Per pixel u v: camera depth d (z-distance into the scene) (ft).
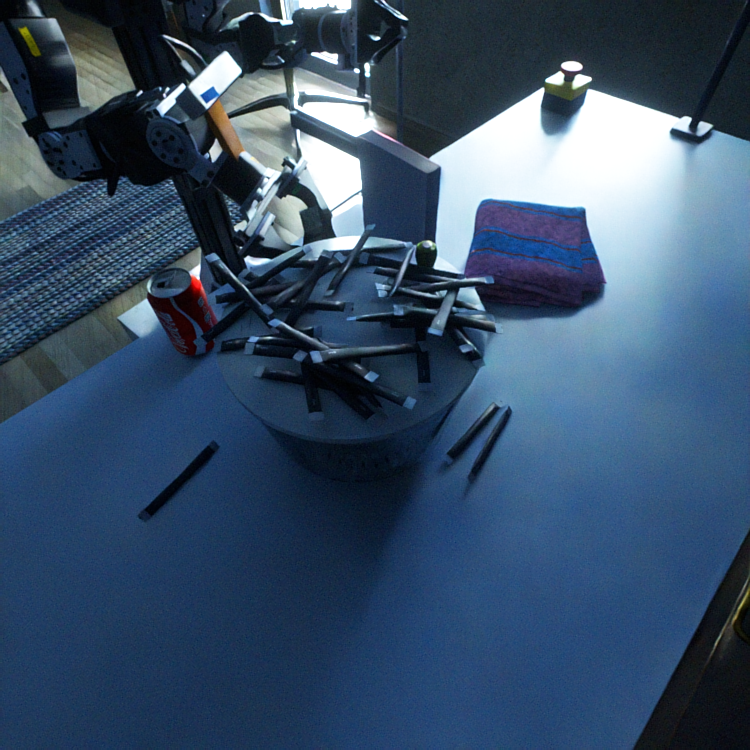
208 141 1.842
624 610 1.505
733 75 5.114
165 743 1.340
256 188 1.879
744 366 2.045
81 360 5.626
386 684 1.407
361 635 1.484
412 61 7.765
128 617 1.533
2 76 10.435
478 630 1.483
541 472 1.786
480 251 2.377
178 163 1.820
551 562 1.596
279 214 7.198
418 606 1.528
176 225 7.089
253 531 1.686
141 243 6.862
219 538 1.675
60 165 2.137
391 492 1.757
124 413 1.994
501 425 1.878
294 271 1.714
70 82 2.077
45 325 5.959
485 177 2.940
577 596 1.532
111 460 1.867
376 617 1.513
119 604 1.557
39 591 1.588
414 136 8.434
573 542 1.632
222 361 1.502
